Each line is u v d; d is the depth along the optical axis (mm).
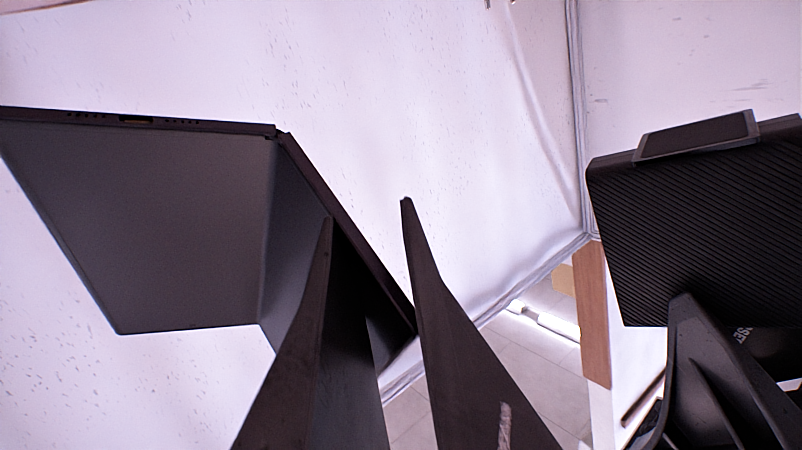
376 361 137
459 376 84
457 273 963
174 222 158
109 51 524
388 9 718
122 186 138
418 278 100
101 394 597
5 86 471
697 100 880
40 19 479
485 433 76
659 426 237
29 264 525
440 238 900
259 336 711
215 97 596
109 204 143
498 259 1024
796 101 759
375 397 127
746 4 761
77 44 506
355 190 767
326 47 682
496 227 998
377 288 117
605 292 1458
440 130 855
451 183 900
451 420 79
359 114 734
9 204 507
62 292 553
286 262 171
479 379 82
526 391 3339
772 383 195
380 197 794
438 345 89
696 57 849
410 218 112
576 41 979
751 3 756
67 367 565
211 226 165
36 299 533
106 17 515
